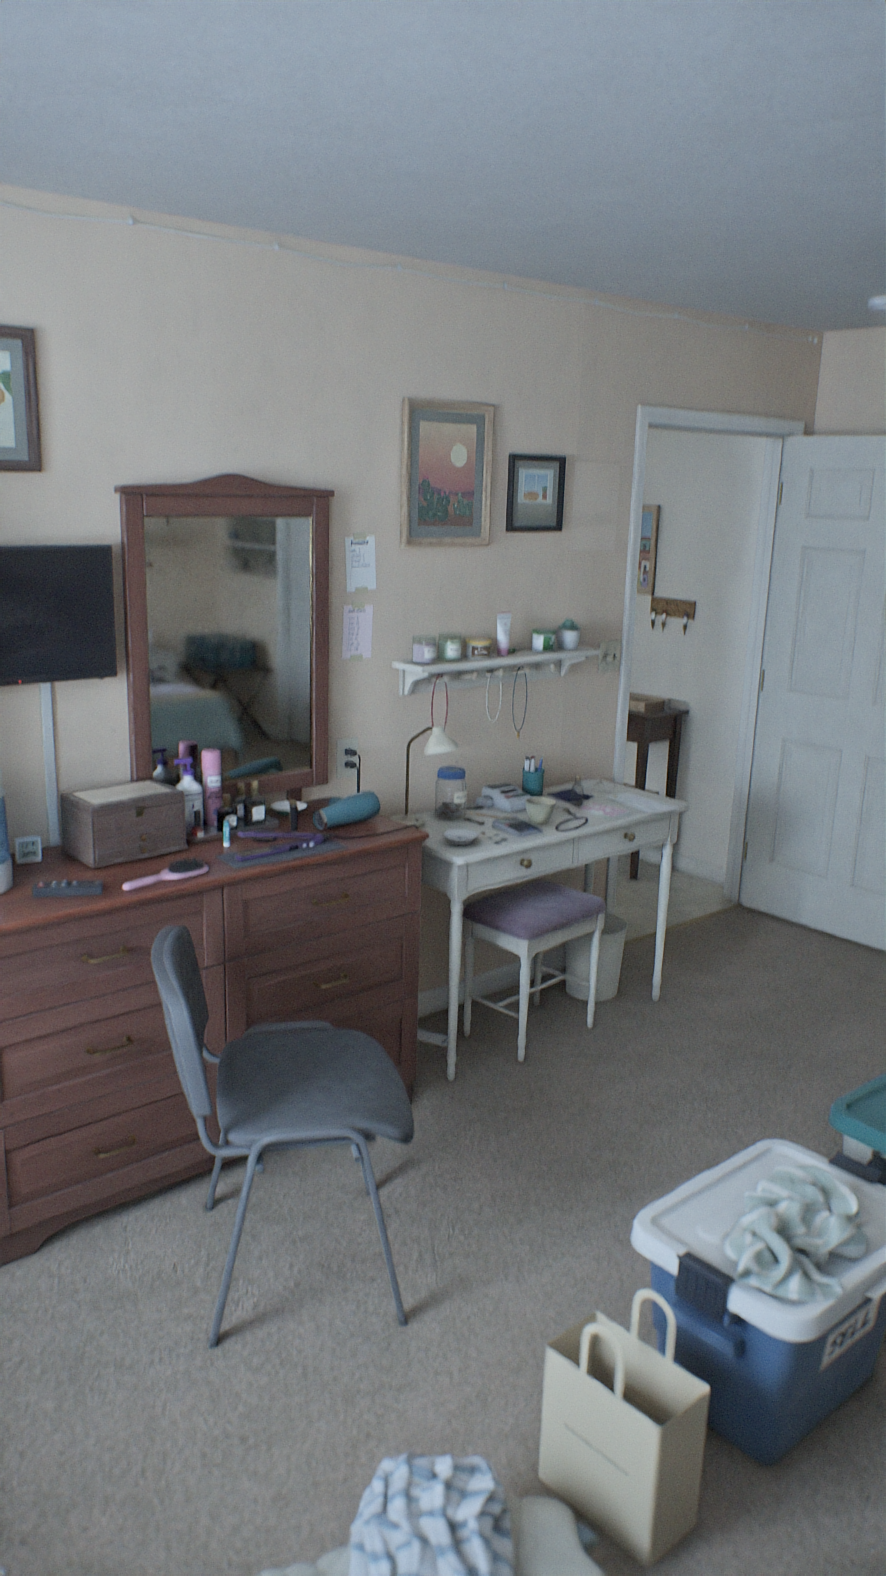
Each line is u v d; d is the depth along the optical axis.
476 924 3.899
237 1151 2.500
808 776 4.993
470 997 3.986
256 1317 2.660
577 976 4.325
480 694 4.037
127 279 2.958
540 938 3.797
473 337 3.694
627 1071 3.825
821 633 4.849
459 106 2.057
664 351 4.263
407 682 3.776
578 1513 2.179
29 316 2.825
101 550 2.977
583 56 1.798
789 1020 4.227
